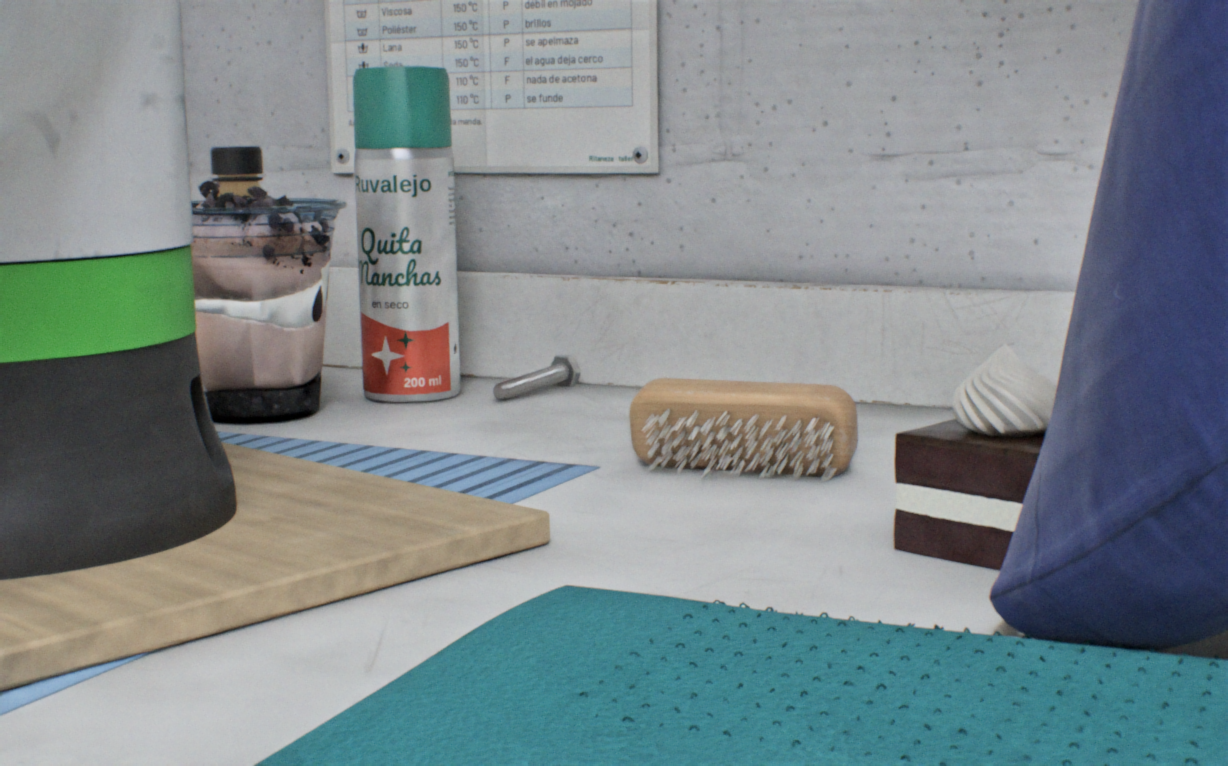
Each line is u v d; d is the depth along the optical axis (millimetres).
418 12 962
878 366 851
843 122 858
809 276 879
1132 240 423
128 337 531
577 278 925
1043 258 822
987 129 825
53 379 514
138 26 523
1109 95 795
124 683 447
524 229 956
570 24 917
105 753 397
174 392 552
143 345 536
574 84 922
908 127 843
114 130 519
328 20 992
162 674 454
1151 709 391
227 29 1032
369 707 398
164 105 541
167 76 543
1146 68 425
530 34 930
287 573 507
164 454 542
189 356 565
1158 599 428
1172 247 413
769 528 602
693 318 895
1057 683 410
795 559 560
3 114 473
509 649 438
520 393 891
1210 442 409
